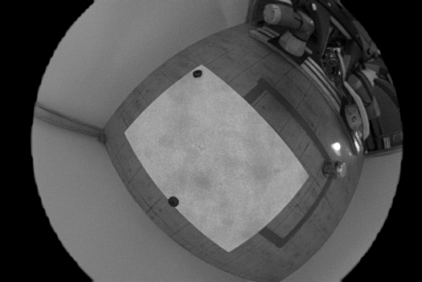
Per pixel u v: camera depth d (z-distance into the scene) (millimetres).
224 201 291
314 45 1401
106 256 58
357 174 288
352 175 290
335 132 323
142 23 160
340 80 75
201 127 322
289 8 134
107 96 262
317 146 315
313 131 323
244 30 403
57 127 87
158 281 91
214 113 327
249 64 361
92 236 68
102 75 191
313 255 228
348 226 172
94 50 105
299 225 272
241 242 268
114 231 134
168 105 333
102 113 283
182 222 283
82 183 134
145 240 190
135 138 318
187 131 320
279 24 213
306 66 357
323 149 313
